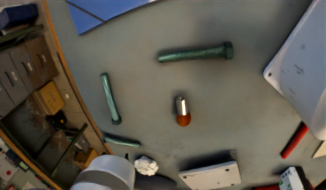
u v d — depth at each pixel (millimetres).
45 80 1047
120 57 174
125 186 129
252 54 139
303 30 96
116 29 154
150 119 226
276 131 192
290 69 113
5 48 871
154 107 210
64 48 181
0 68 612
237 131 207
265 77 143
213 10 124
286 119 175
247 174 280
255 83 157
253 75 152
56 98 1350
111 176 126
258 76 151
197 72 166
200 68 163
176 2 127
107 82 190
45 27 958
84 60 187
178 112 186
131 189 138
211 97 182
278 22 111
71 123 1707
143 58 170
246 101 174
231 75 159
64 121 1624
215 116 198
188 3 126
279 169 255
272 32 119
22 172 1006
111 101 204
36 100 1245
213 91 176
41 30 981
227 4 118
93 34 162
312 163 227
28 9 768
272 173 268
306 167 240
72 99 1408
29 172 1094
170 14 136
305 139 189
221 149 238
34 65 920
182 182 346
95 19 142
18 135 1046
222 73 160
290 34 112
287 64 118
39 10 867
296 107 113
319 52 74
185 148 253
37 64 950
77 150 1839
